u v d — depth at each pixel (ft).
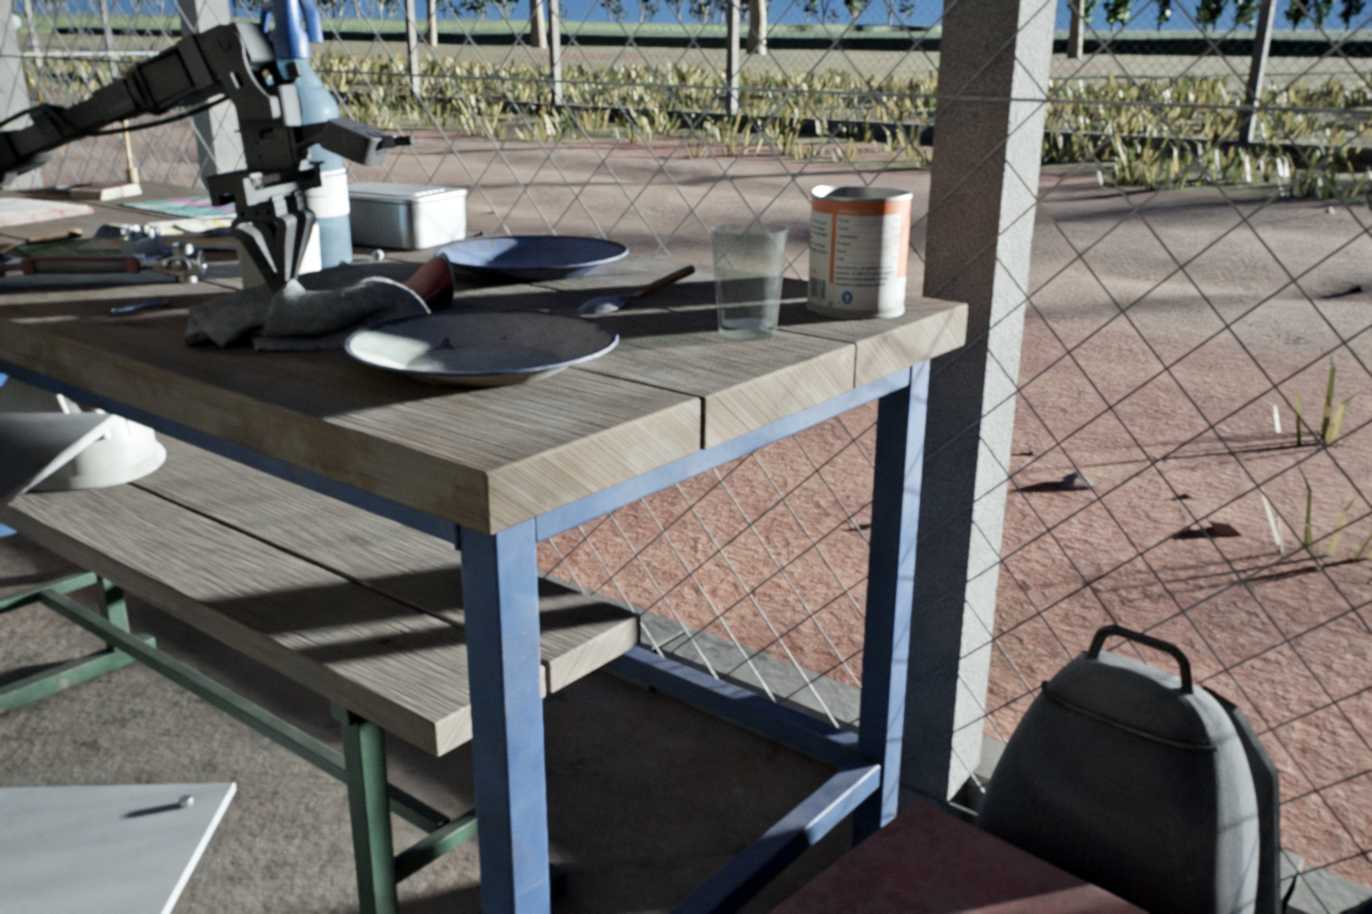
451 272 4.064
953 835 3.855
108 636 5.897
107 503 5.165
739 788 5.709
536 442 2.769
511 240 4.996
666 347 3.604
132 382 3.461
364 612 4.213
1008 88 4.295
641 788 5.705
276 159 3.499
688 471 3.334
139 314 3.973
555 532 2.959
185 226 5.501
